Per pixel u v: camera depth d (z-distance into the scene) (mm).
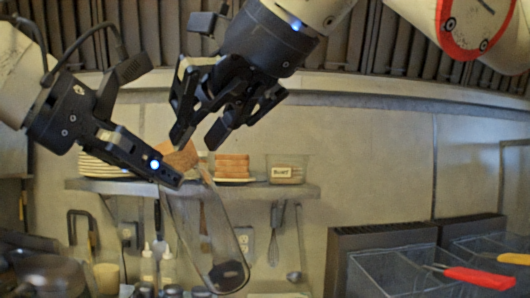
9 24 207
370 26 1071
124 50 304
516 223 1292
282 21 242
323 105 1244
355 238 1003
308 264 1219
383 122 1260
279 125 1234
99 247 1171
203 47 1140
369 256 971
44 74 219
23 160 1041
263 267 1208
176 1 1004
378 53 1134
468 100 1214
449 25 136
